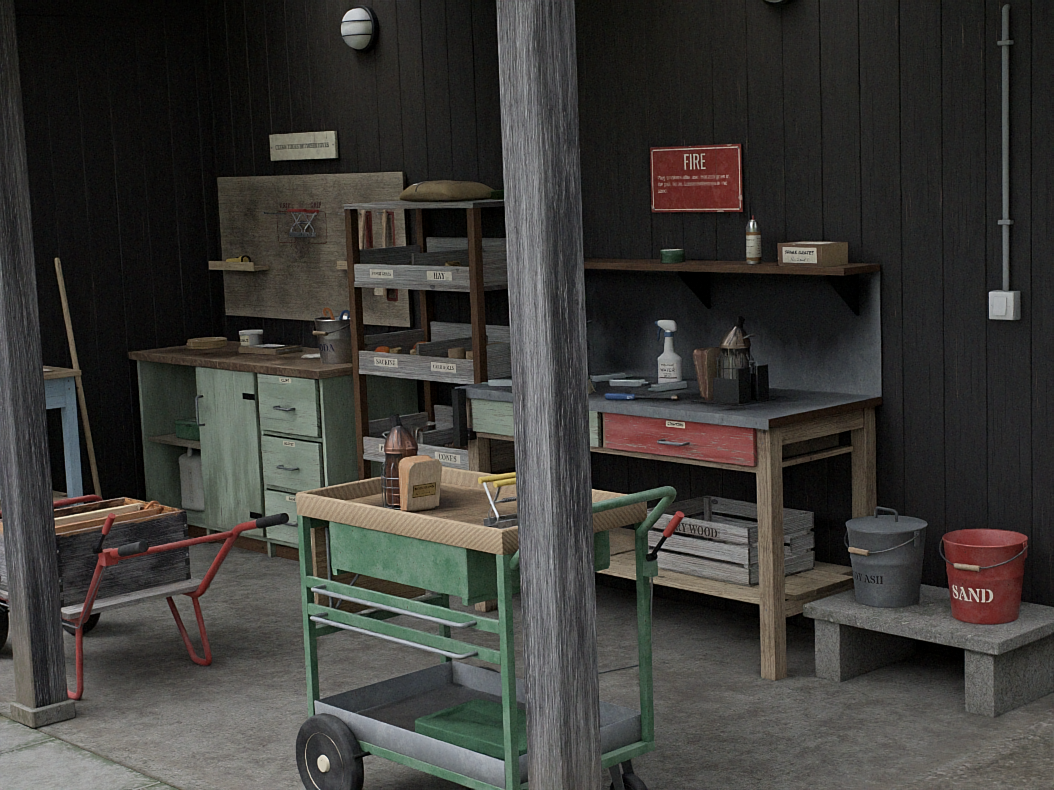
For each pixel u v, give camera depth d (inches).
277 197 330.51
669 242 262.76
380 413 302.96
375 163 310.15
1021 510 225.10
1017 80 218.34
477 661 242.21
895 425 237.45
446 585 173.21
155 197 338.34
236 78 337.22
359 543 182.59
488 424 261.18
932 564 235.85
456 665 204.25
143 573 240.46
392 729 182.16
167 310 341.82
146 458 337.64
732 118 251.32
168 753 209.41
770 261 249.48
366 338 294.81
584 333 149.42
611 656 242.05
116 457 336.51
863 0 233.15
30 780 202.38
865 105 234.85
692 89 256.03
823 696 220.99
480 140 289.94
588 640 152.32
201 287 346.63
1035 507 223.64
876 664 231.35
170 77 338.76
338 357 301.38
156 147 337.75
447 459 279.55
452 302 299.80
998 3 218.98
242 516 314.69
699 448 231.67
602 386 259.04
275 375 302.35
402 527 176.87
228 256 344.42
